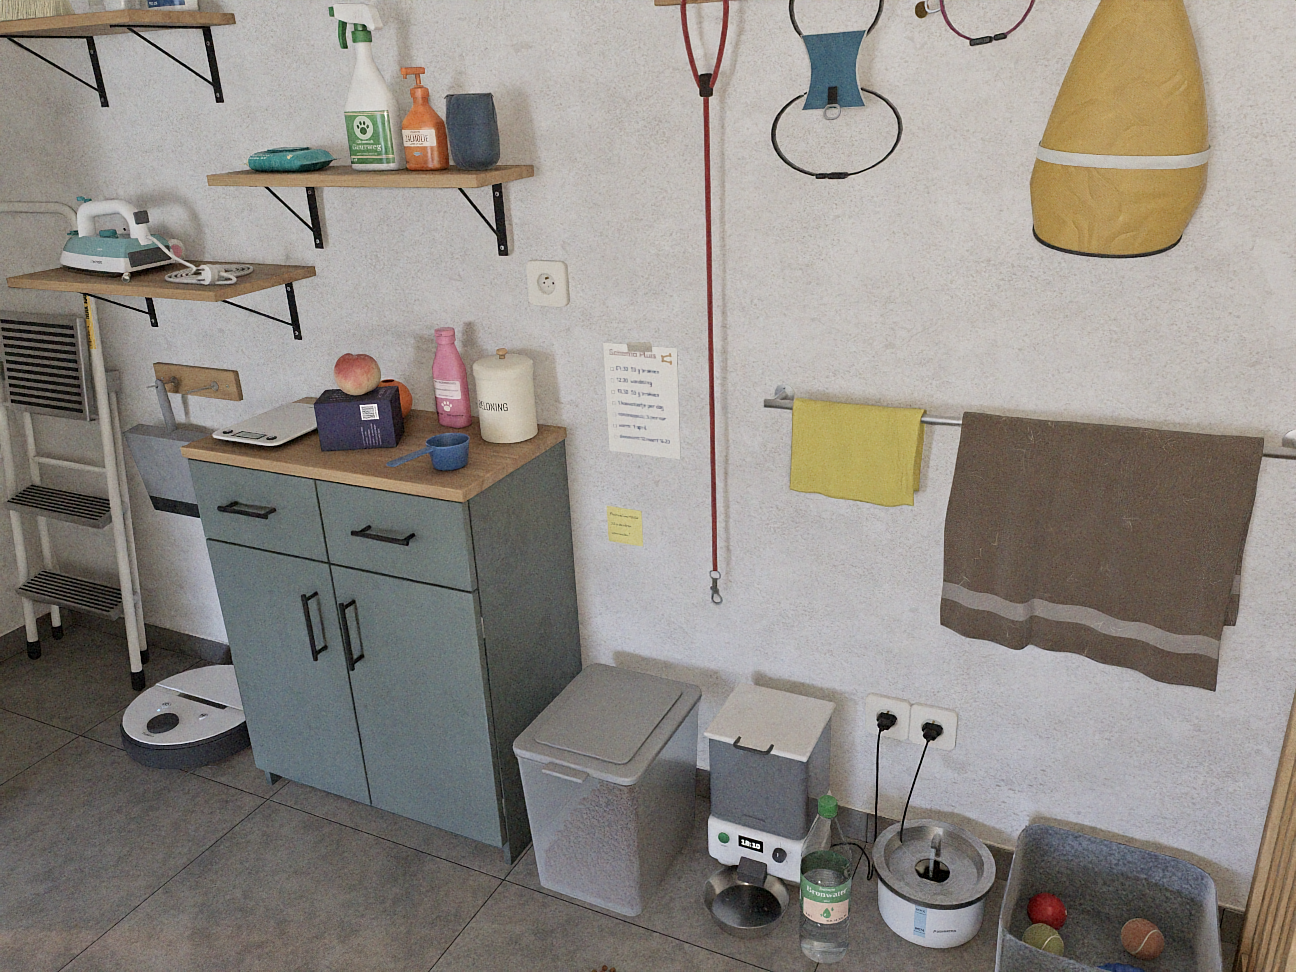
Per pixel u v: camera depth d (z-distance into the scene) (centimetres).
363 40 174.5
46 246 247.7
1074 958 174.2
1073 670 171.7
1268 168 135.2
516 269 191.7
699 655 205.1
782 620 193.5
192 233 225.0
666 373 185.4
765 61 158.5
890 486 165.9
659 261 178.3
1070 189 139.4
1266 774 163.8
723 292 175.1
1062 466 153.6
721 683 205.2
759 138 163.1
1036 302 153.7
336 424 188.0
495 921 187.9
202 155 215.6
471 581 175.9
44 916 194.3
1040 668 174.2
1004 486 158.5
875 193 158.3
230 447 194.4
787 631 193.9
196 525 260.7
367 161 180.8
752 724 183.5
